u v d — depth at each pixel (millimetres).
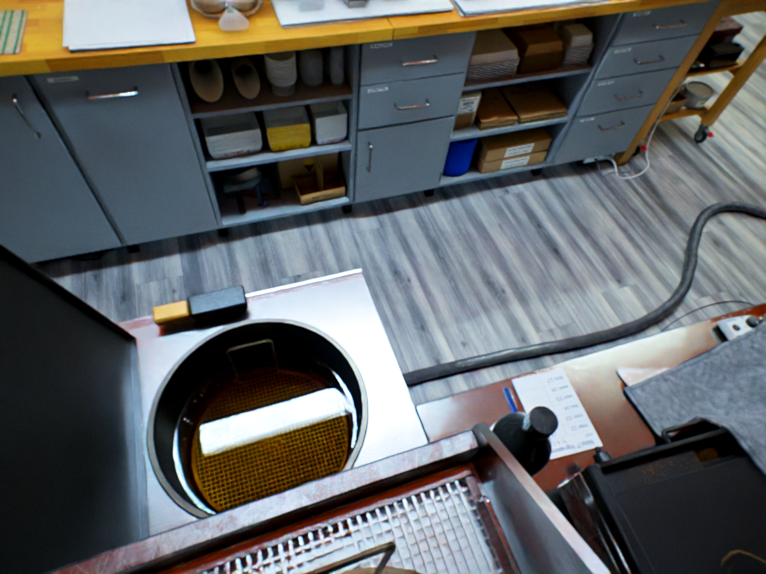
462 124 2097
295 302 935
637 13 1857
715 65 2482
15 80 1357
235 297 883
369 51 1616
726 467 717
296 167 2121
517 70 1962
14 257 631
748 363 950
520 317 2050
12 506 503
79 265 2030
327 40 1523
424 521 543
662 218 2454
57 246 1847
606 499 668
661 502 681
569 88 2186
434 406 868
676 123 2920
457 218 2350
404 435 804
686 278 2183
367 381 853
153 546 468
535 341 1989
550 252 2271
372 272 2126
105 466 664
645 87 2198
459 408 870
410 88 1785
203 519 484
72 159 1593
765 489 704
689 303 2161
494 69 1903
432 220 2330
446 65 1758
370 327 916
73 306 728
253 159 1850
